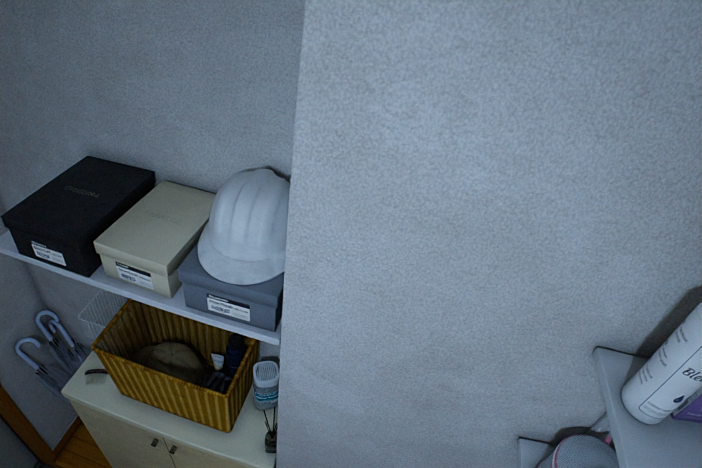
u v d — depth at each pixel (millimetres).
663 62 416
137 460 1516
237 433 1287
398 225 626
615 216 539
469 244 619
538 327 685
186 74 892
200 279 814
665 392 514
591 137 487
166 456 1393
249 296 814
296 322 805
